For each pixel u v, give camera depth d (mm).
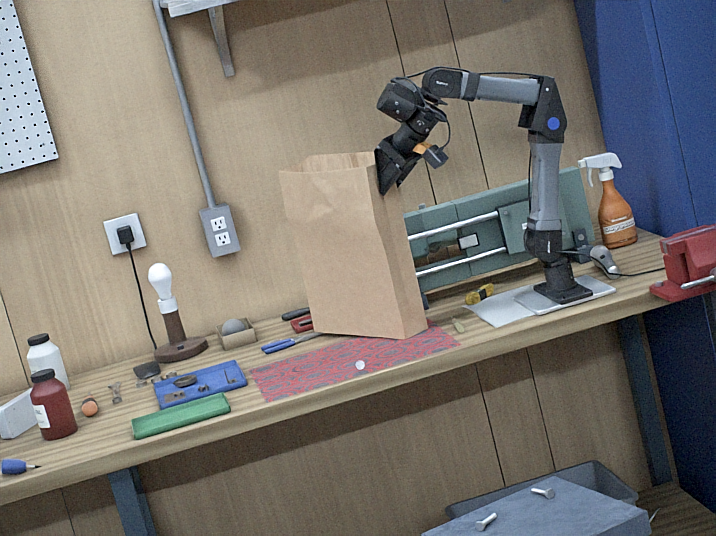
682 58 3550
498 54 3930
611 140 3961
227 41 3793
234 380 3402
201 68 3791
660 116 3583
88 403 3422
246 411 3177
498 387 4069
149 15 3747
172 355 3714
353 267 3455
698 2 3537
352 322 3518
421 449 4055
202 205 3844
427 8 3877
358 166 3471
